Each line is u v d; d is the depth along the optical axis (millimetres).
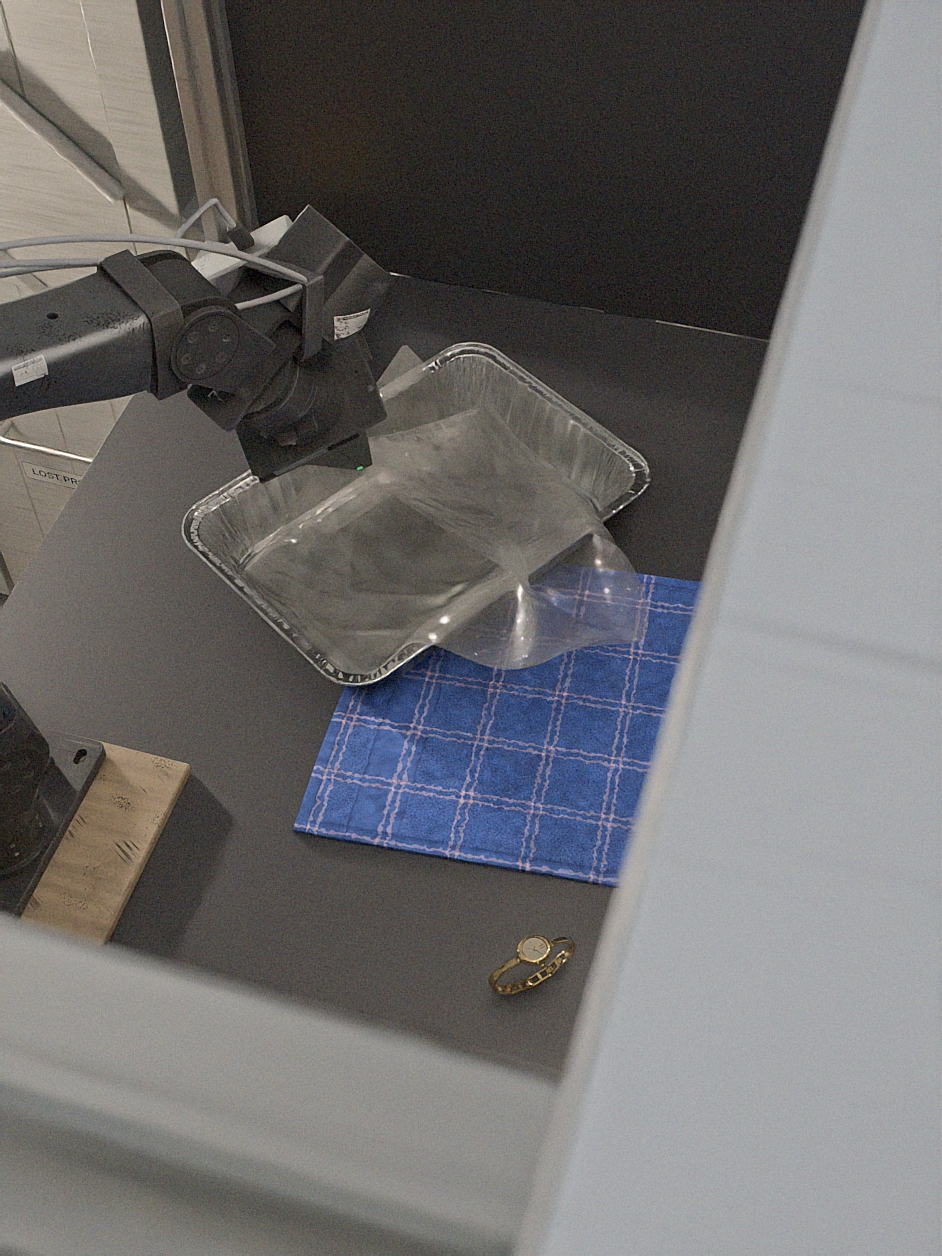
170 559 1332
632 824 1152
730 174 1347
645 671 1236
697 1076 108
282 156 1481
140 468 1398
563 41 1301
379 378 1457
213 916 1124
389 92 1391
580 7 1273
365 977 1091
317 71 1397
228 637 1278
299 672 1254
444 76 1361
